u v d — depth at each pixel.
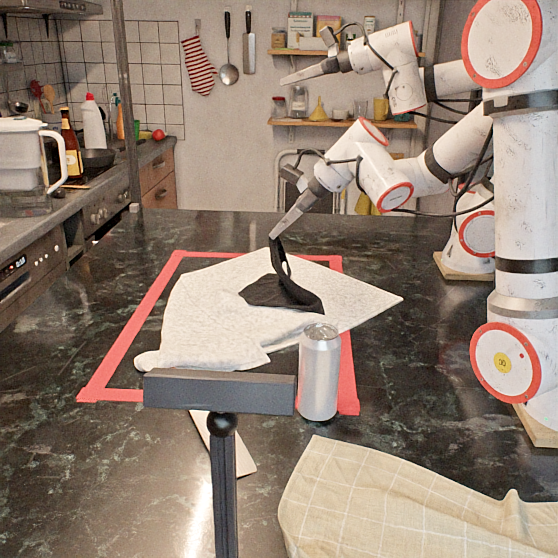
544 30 0.608
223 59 2.778
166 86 2.850
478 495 0.743
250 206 3.090
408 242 1.672
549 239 0.691
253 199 3.072
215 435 0.449
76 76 2.866
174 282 1.376
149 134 2.834
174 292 1.278
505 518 0.696
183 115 2.906
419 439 0.848
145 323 1.178
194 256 1.541
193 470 0.781
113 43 2.783
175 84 2.842
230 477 0.470
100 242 1.635
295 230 1.762
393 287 1.367
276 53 2.557
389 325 1.185
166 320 1.155
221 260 1.516
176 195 3.088
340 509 0.718
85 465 0.787
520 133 0.672
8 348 1.076
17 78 2.445
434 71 1.285
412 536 0.679
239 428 0.866
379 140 1.041
